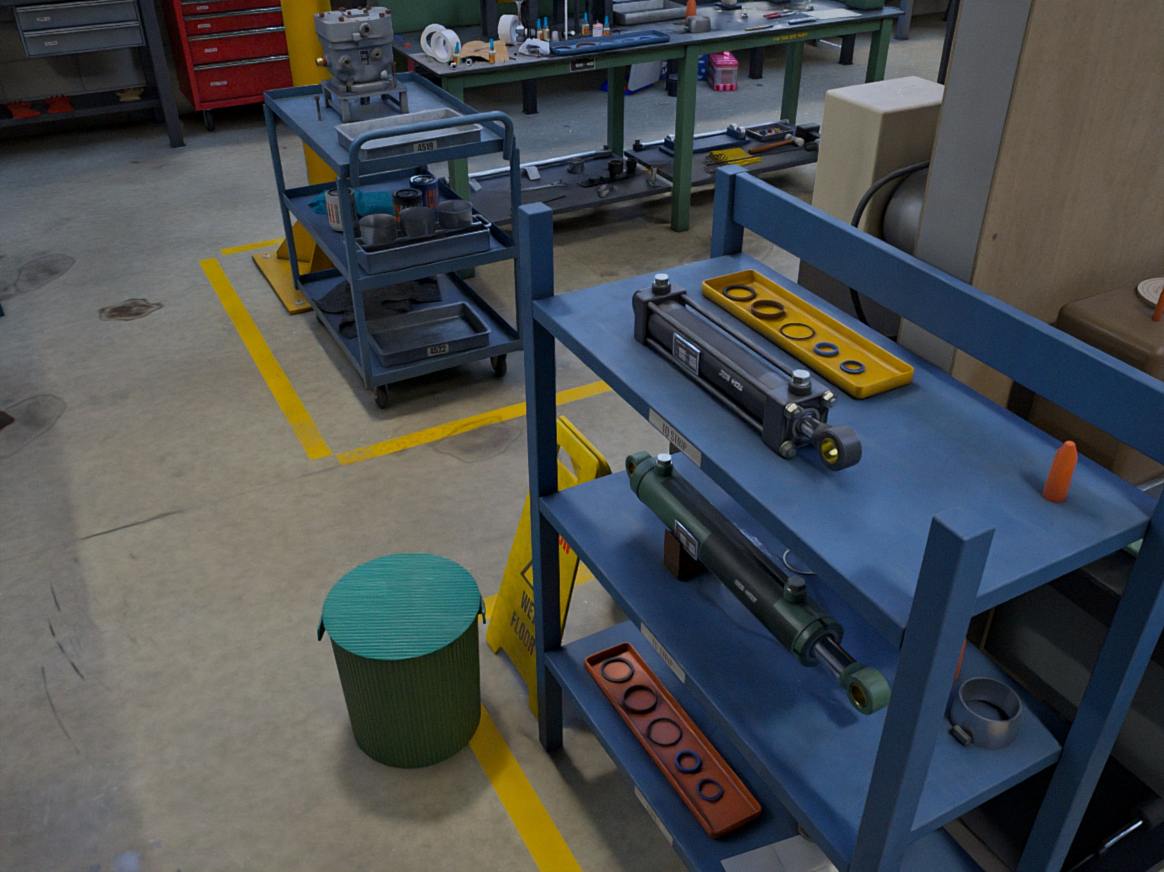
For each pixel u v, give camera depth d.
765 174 5.187
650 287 1.494
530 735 2.222
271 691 2.327
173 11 5.404
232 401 3.372
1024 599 1.569
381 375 3.172
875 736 1.364
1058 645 1.532
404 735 2.086
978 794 1.289
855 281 1.477
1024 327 1.233
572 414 3.303
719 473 1.228
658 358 1.441
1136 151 1.384
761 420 1.275
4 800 2.084
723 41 4.199
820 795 1.286
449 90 3.733
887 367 1.412
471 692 2.142
